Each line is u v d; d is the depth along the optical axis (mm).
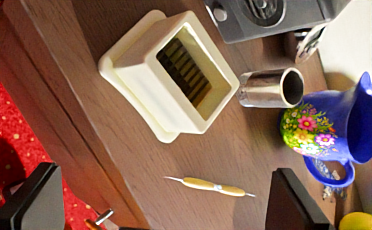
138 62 306
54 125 549
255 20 382
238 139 473
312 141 454
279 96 405
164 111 351
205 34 339
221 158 455
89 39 342
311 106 458
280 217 129
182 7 409
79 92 338
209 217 446
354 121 501
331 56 577
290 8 342
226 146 460
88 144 451
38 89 495
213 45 346
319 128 443
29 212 106
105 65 343
